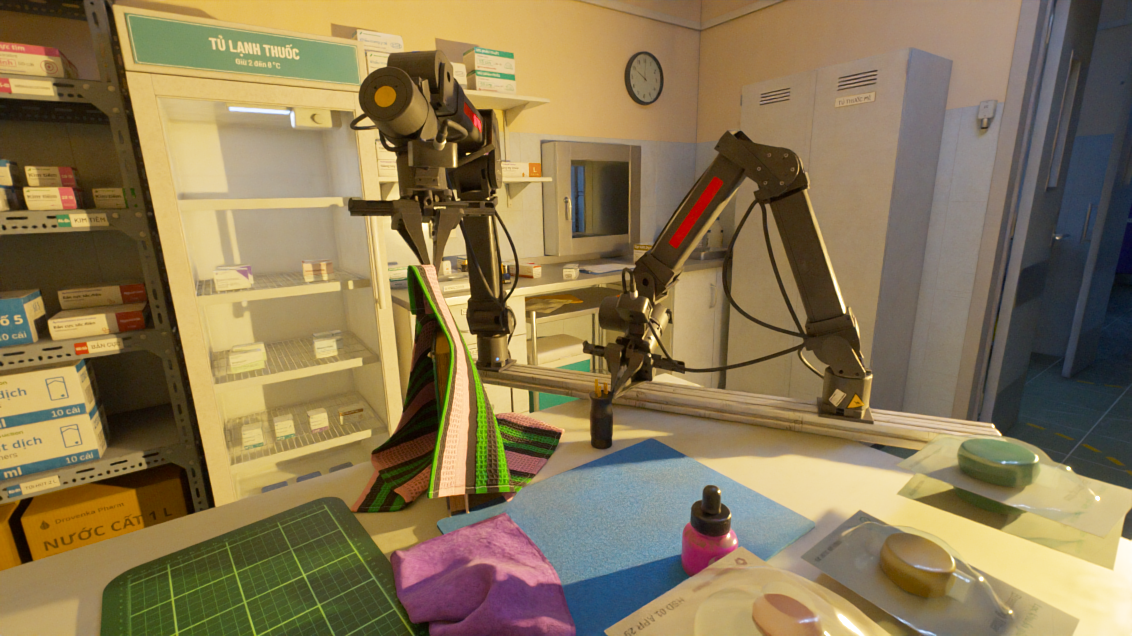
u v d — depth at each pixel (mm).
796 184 690
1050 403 2969
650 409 852
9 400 1382
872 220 2142
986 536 520
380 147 1986
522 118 2601
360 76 1564
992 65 2066
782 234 717
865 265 2193
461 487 539
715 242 3103
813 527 538
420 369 657
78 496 1571
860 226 2186
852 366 696
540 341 2624
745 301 2727
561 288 2193
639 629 347
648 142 3113
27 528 1480
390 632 419
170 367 1942
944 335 2347
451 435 529
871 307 2199
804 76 2287
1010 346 2359
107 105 1374
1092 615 421
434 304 544
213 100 1372
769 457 687
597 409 708
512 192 2595
